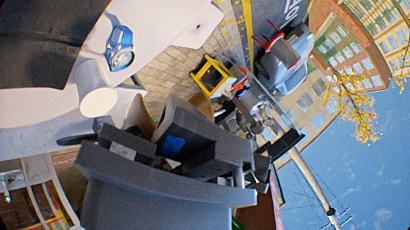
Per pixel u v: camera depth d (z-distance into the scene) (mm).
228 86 1847
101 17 146
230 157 57
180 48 1366
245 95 2442
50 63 116
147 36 251
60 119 369
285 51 1917
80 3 94
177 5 228
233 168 60
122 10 163
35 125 254
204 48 1654
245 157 63
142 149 55
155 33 259
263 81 4480
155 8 204
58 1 63
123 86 586
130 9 172
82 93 159
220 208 52
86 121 519
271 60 2808
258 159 253
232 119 3549
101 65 209
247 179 167
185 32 607
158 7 206
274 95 5115
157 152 69
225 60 2378
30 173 447
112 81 279
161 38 283
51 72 126
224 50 2033
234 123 3955
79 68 174
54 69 128
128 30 171
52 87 141
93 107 188
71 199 2251
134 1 164
